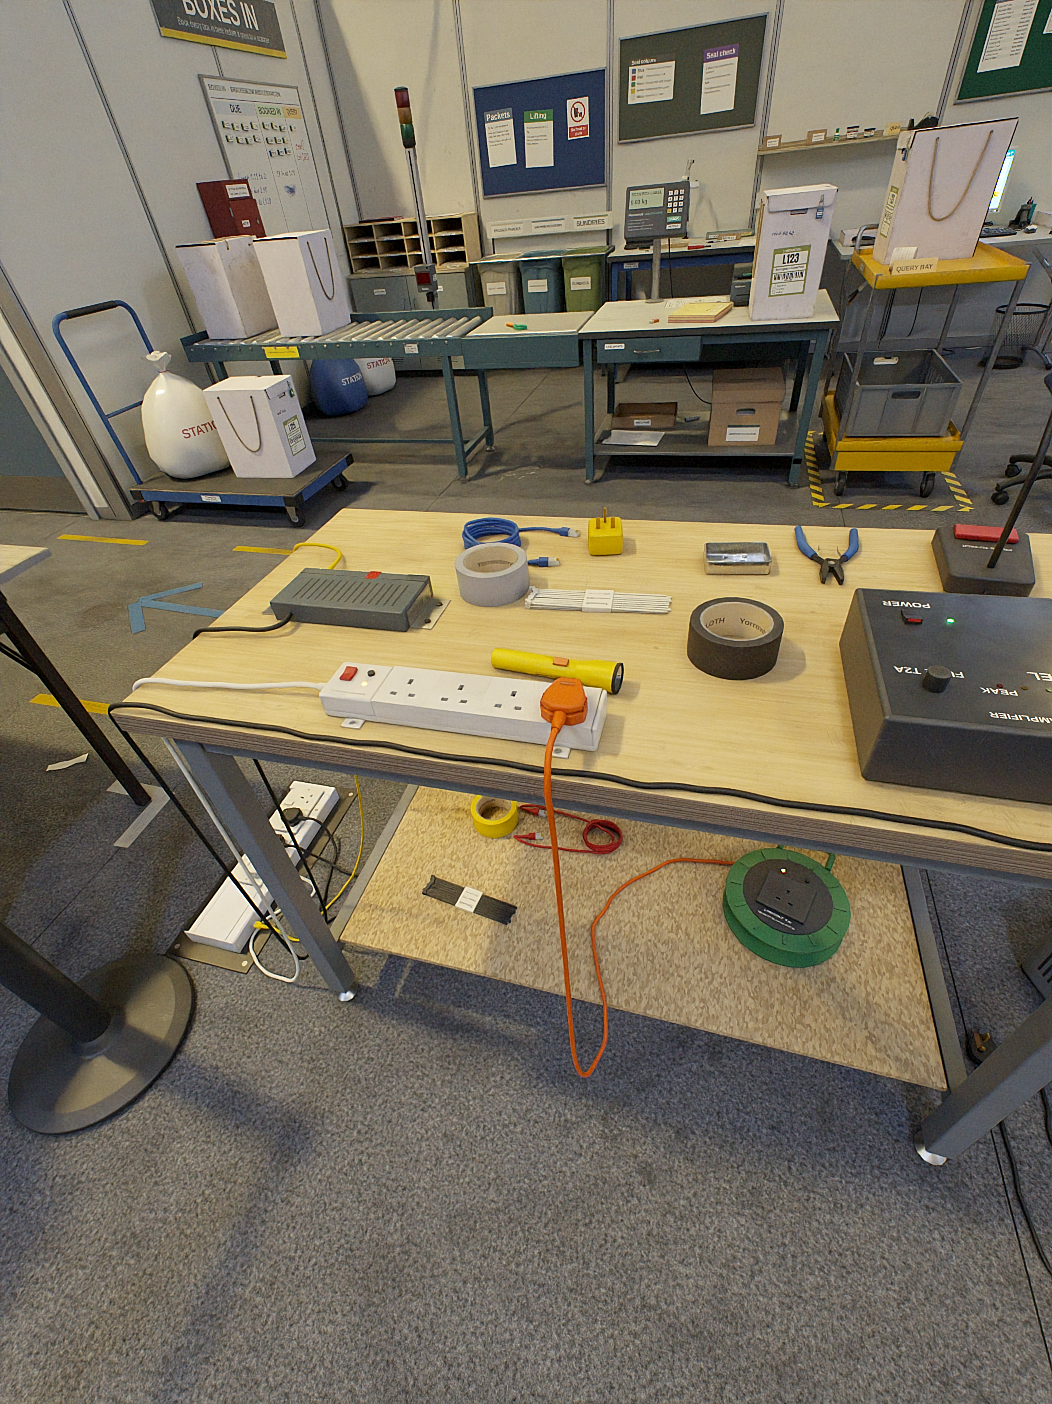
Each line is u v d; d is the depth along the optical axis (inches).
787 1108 43.52
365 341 123.76
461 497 131.17
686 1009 42.24
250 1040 50.03
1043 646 23.06
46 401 122.03
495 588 33.94
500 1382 35.05
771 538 38.02
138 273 131.79
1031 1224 38.04
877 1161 40.98
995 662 22.61
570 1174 41.70
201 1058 49.33
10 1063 50.42
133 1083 47.56
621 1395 34.34
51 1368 37.16
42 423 124.85
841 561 34.67
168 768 75.03
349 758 27.38
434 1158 43.01
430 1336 36.62
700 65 161.16
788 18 152.99
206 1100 47.02
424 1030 49.42
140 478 137.00
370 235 204.42
